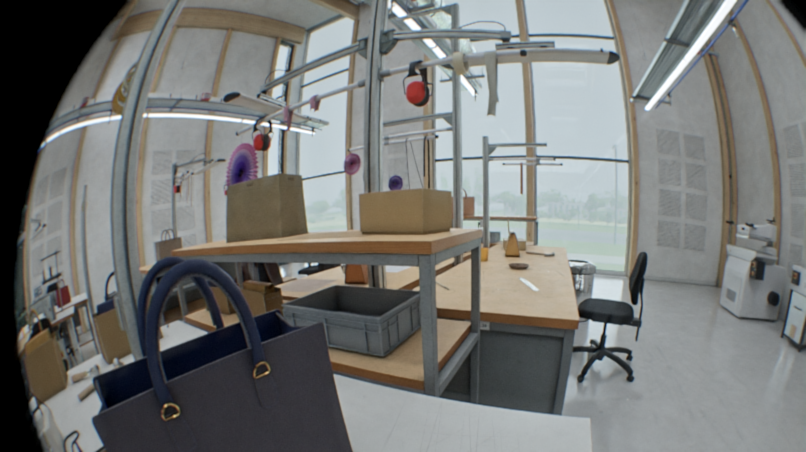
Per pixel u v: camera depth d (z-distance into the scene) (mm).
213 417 244
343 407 610
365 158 1183
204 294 331
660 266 5111
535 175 5634
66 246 1727
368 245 677
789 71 1143
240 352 287
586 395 1881
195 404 228
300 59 6382
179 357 290
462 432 542
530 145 2838
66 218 1605
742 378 1714
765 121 2478
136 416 162
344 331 866
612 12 3812
